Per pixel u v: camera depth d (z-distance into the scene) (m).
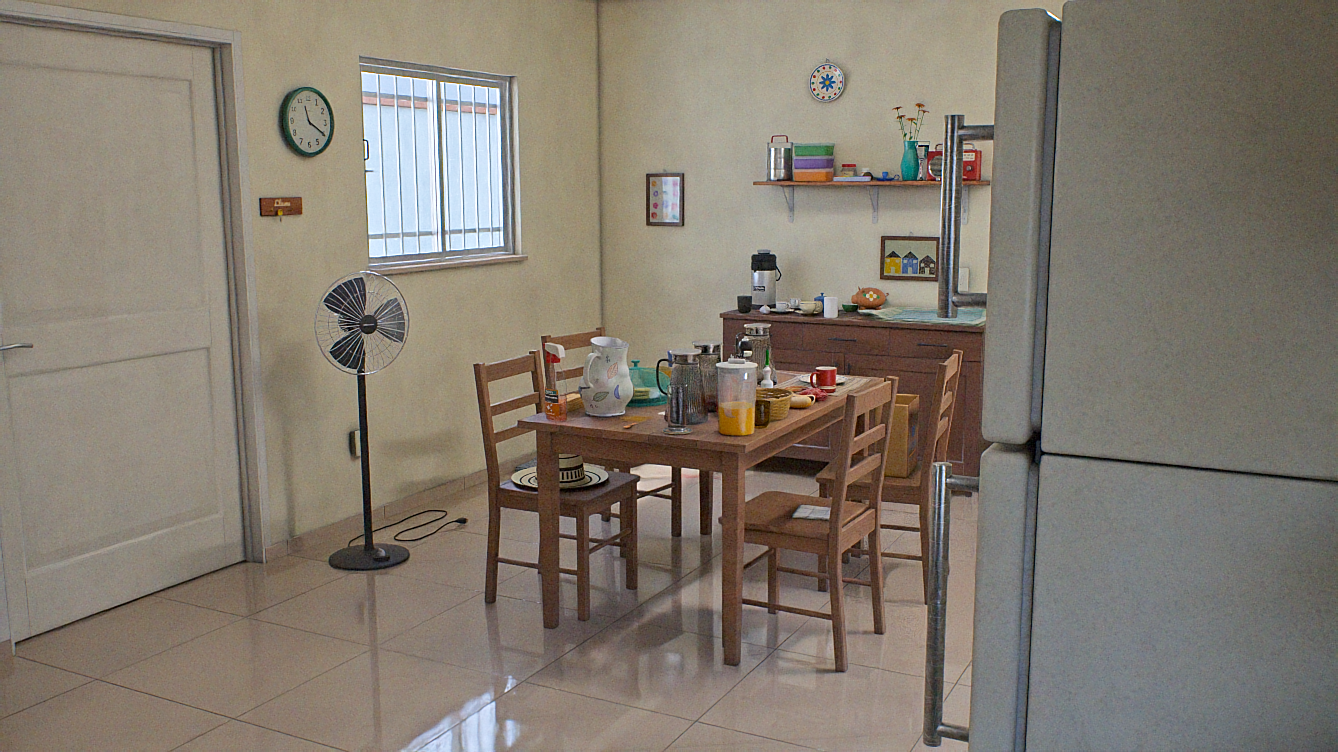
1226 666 1.183
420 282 5.600
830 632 4.077
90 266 4.142
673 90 6.676
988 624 1.292
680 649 3.932
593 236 6.965
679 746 3.255
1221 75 1.108
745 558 4.884
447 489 5.887
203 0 4.381
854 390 4.533
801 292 6.493
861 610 4.286
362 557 4.817
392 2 5.287
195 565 4.641
